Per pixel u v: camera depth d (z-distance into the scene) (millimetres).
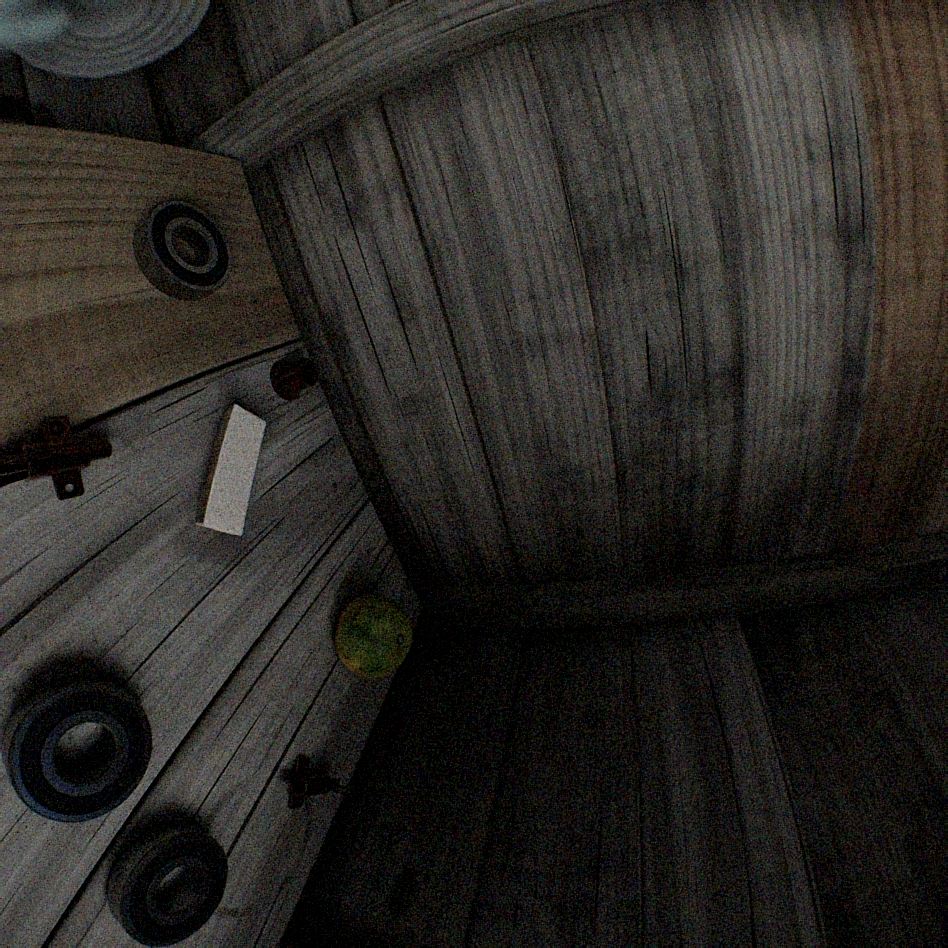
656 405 342
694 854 204
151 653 168
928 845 122
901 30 115
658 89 207
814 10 134
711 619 397
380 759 352
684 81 198
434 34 187
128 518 171
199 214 205
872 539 343
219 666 209
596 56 206
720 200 237
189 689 184
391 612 325
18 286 114
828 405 291
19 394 119
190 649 192
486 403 385
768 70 176
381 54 199
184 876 135
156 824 135
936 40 105
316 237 332
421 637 508
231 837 173
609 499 400
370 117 260
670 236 265
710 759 266
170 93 264
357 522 387
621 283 298
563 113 238
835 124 178
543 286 311
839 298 245
